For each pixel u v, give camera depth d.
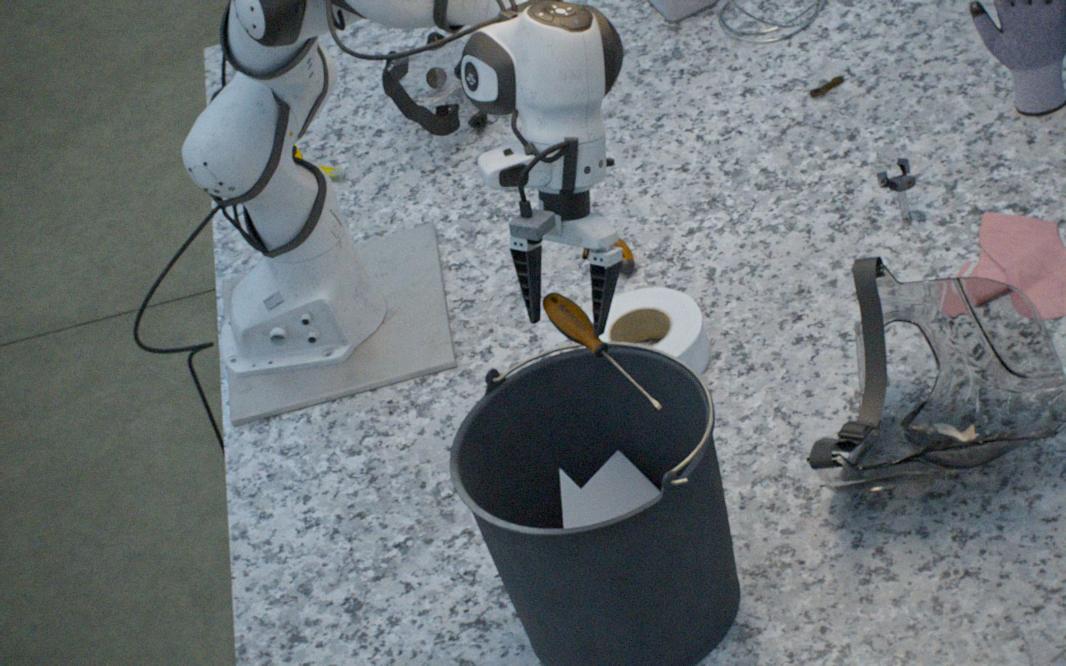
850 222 3.900
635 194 4.056
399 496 3.710
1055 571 3.347
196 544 4.971
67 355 5.448
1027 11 3.885
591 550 3.215
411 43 4.466
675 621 3.316
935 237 3.835
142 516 5.058
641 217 4.014
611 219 4.027
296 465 3.802
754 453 3.613
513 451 3.437
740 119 4.126
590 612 3.283
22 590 4.989
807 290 3.818
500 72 3.127
